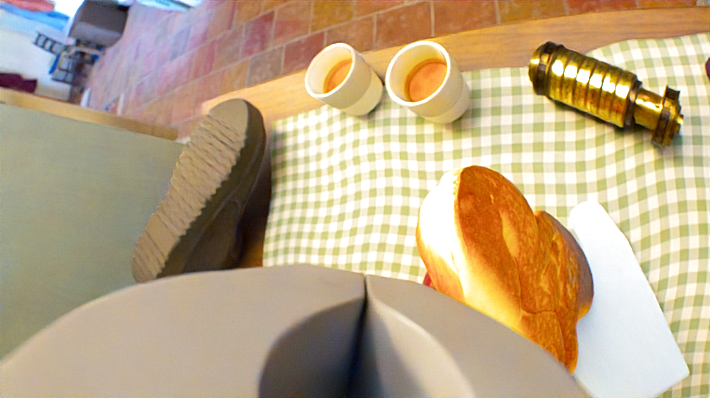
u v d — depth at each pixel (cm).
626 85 24.2
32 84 403.2
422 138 40.8
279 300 5.7
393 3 155.1
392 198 42.2
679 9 24.4
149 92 289.7
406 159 41.6
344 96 40.6
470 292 20.2
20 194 43.3
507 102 35.5
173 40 278.2
